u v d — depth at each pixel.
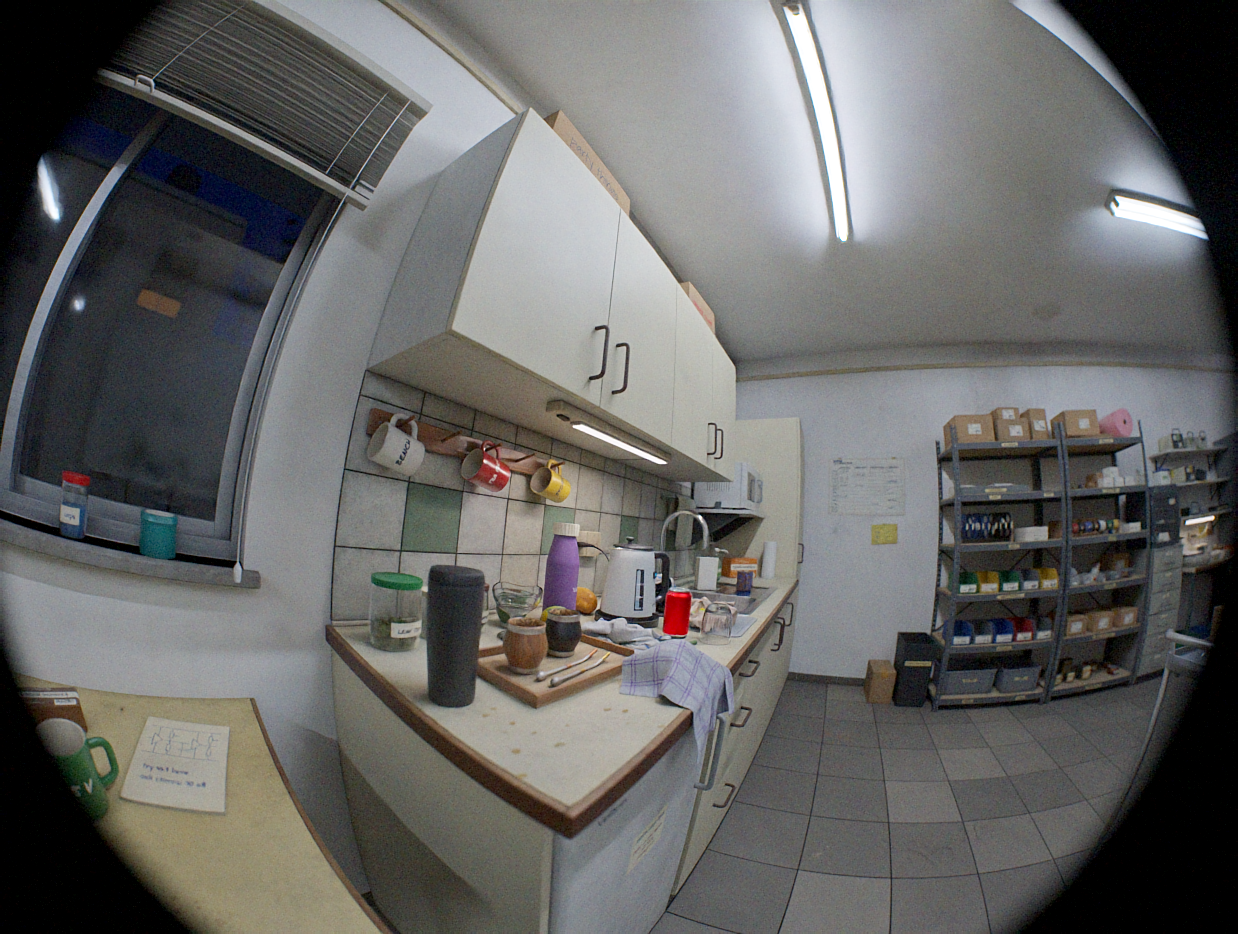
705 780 0.658
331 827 0.436
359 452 0.663
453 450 0.843
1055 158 0.541
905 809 0.791
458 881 0.294
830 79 0.797
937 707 1.503
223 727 0.290
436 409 0.825
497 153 0.614
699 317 1.443
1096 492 1.128
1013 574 1.510
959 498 1.768
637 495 1.623
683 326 1.281
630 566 0.979
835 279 1.948
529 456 0.985
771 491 2.353
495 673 0.509
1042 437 1.499
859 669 2.208
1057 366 1.650
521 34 0.788
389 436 0.636
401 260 0.731
